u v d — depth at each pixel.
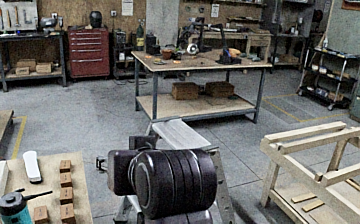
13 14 4.001
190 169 0.261
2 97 3.849
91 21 4.410
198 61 3.020
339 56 3.766
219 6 5.474
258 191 2.236
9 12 3.966
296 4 5.990
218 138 3.066
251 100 4.270
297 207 1.809
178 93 3.477
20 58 4.481
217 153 1.409
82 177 0.985
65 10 4.457
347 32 4.054
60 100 3.851
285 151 1.748
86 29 4.281
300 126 3.471
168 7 5.118
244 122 3.496
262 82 3.252
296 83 5.368
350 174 1.508
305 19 5.930
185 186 0.251
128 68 5.129
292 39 6.482
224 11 5.562
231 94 3.778
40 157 1.081
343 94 4.271
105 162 0.440
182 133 1.536
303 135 2.001
